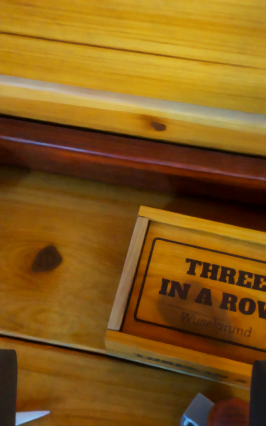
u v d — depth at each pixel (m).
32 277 0.499
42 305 0.491
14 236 0.512
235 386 0.462
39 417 0.461
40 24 0.392
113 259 0.503
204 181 0.489
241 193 0.495
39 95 0.463
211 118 0.447
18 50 0.420
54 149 0.489
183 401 0.462
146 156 0.479
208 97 0.426
